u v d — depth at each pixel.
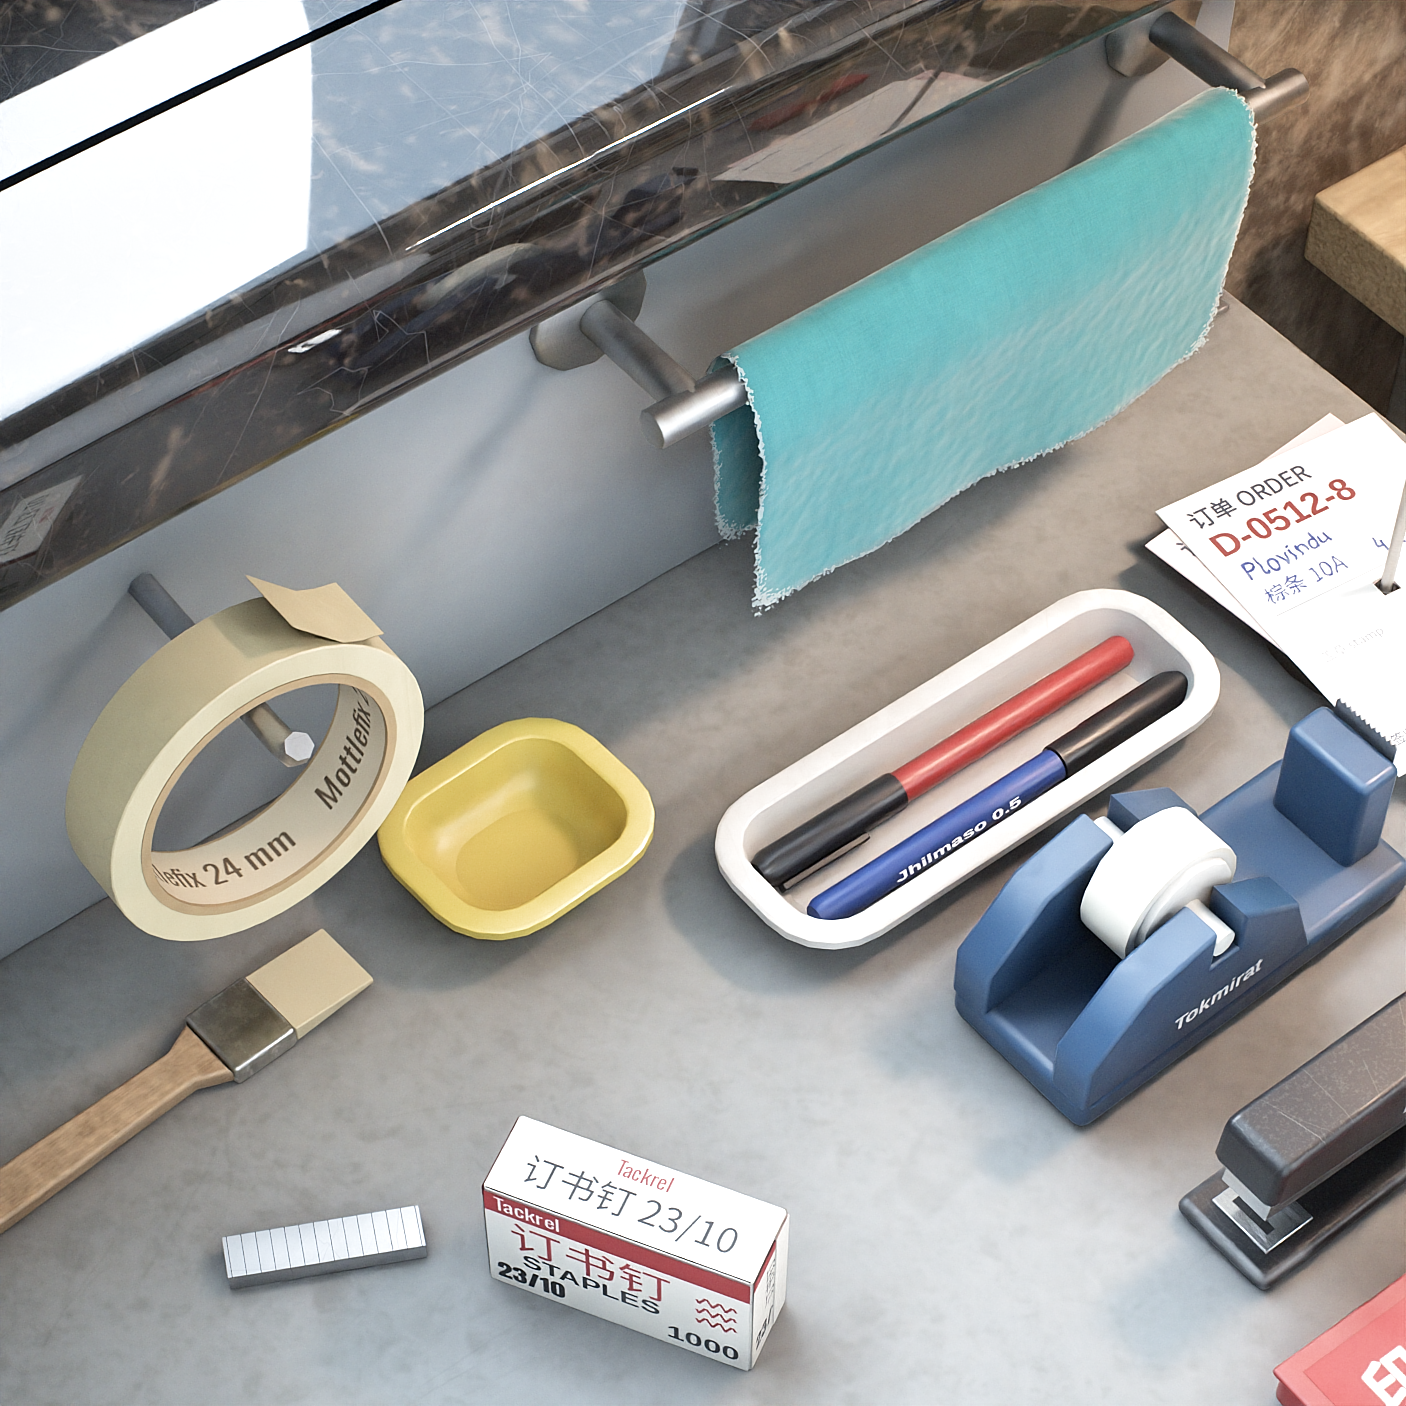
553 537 0.990
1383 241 1.159
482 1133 0.912
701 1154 0.911
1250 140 0.989
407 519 0.936
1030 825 0.965
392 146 0.819
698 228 0.870
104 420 0.767
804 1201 0.903
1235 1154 0.868
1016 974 0.924
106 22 0.847
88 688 0.889
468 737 1.000
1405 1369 0.861
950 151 0.997
